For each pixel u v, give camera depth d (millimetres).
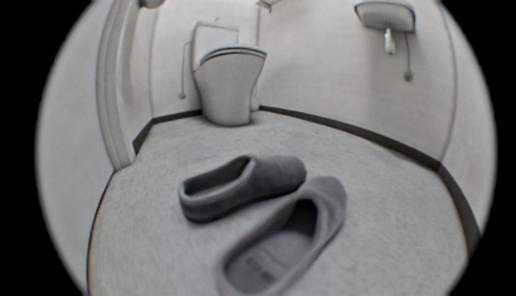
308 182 218
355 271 103
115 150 242
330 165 369
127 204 166
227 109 698
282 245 146
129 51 214
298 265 91
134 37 211
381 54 421
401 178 290
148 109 699
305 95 950
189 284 87
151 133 623
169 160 351
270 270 114
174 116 963
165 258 108
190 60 848
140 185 228
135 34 208
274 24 898
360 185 278
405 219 154
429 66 202
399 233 132
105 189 171
